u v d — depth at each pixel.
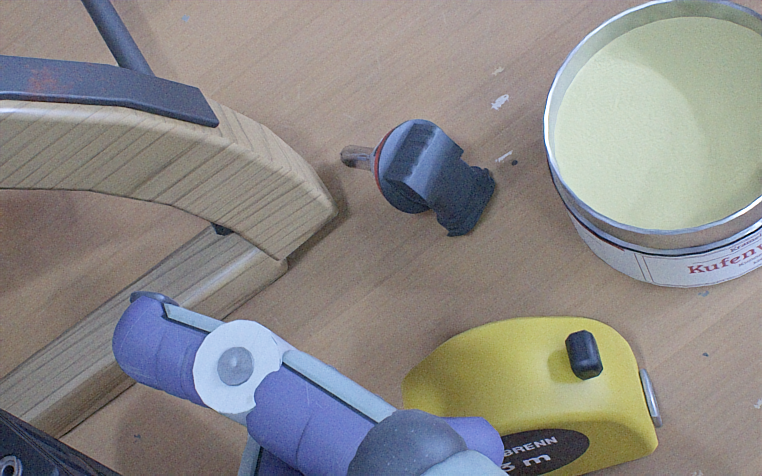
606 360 0.393
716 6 0.434
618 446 0.405
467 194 0.466
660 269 0.426
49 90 0.377
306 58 0.531
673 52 0.442
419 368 0.404
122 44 0.519
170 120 0.406
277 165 0.443
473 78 0.500
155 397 0.490
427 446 0.222
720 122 0.426
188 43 0.555
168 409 0.486
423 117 0.501
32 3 0.595
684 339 0.432
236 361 0.238
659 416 0.418
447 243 0.475
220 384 0.238
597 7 0.495
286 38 0.538
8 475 0.355
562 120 0.446
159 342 0.246
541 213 0.468
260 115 0.527
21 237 0.542
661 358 0.432
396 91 0.510
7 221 0.548
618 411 0.385
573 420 0.380
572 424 0.382
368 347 0.469
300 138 0.516
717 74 0.434
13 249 0.541
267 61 0.537
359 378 0.465
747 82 0.429
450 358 0.392
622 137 0.436
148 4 0.571
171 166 0.416
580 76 0.450
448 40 0.511
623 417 0.387
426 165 0.453
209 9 0.558
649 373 0.431
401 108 0.506
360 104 0.513
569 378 0.384
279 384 0.234
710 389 0.422
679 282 0.433
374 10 0.529
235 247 0.477
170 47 0.557
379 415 0.228
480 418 0.279
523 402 0.377
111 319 0.482
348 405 0.229
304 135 0.515
